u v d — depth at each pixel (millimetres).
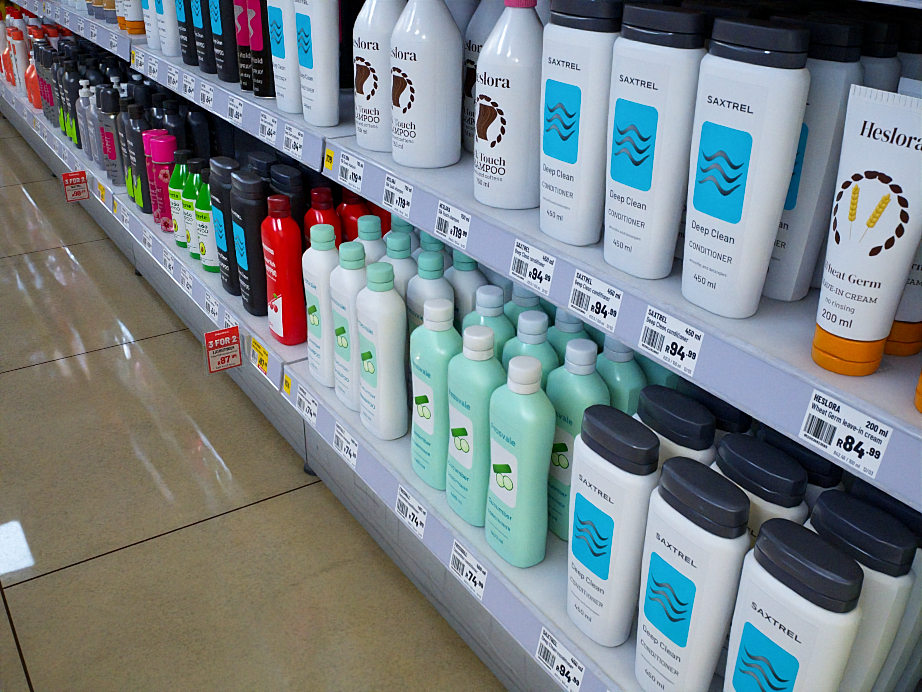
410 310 1081
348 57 1403
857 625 574
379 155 1087
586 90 754
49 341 1716
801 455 694
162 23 1675
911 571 607
